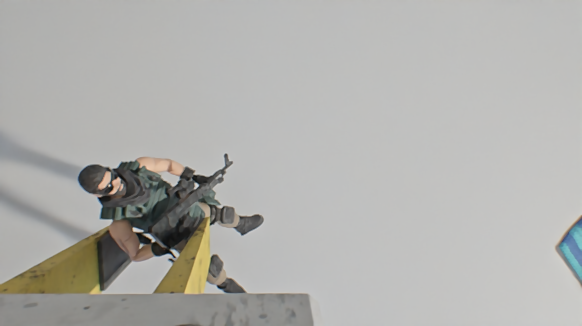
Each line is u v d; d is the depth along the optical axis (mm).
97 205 270
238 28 291
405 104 290
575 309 277
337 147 284
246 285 268
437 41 298
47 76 280
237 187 277
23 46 282
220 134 281
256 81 287
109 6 289
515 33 301
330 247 274
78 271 138
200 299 59
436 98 292
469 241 279
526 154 290
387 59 294
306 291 270
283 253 272
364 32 296
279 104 286
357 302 270
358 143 285
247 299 59
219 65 287
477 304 274
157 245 161
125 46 286
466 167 286
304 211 277
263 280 269
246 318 54
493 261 278
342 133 285
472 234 280
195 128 280
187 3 292
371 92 290
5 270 262
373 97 290
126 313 55
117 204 154
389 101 290
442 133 289
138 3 290
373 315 270
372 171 282
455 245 279
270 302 58
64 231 267
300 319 54
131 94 281
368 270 273
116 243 166
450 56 297
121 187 155
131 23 288
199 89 284
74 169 273
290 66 290
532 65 299
